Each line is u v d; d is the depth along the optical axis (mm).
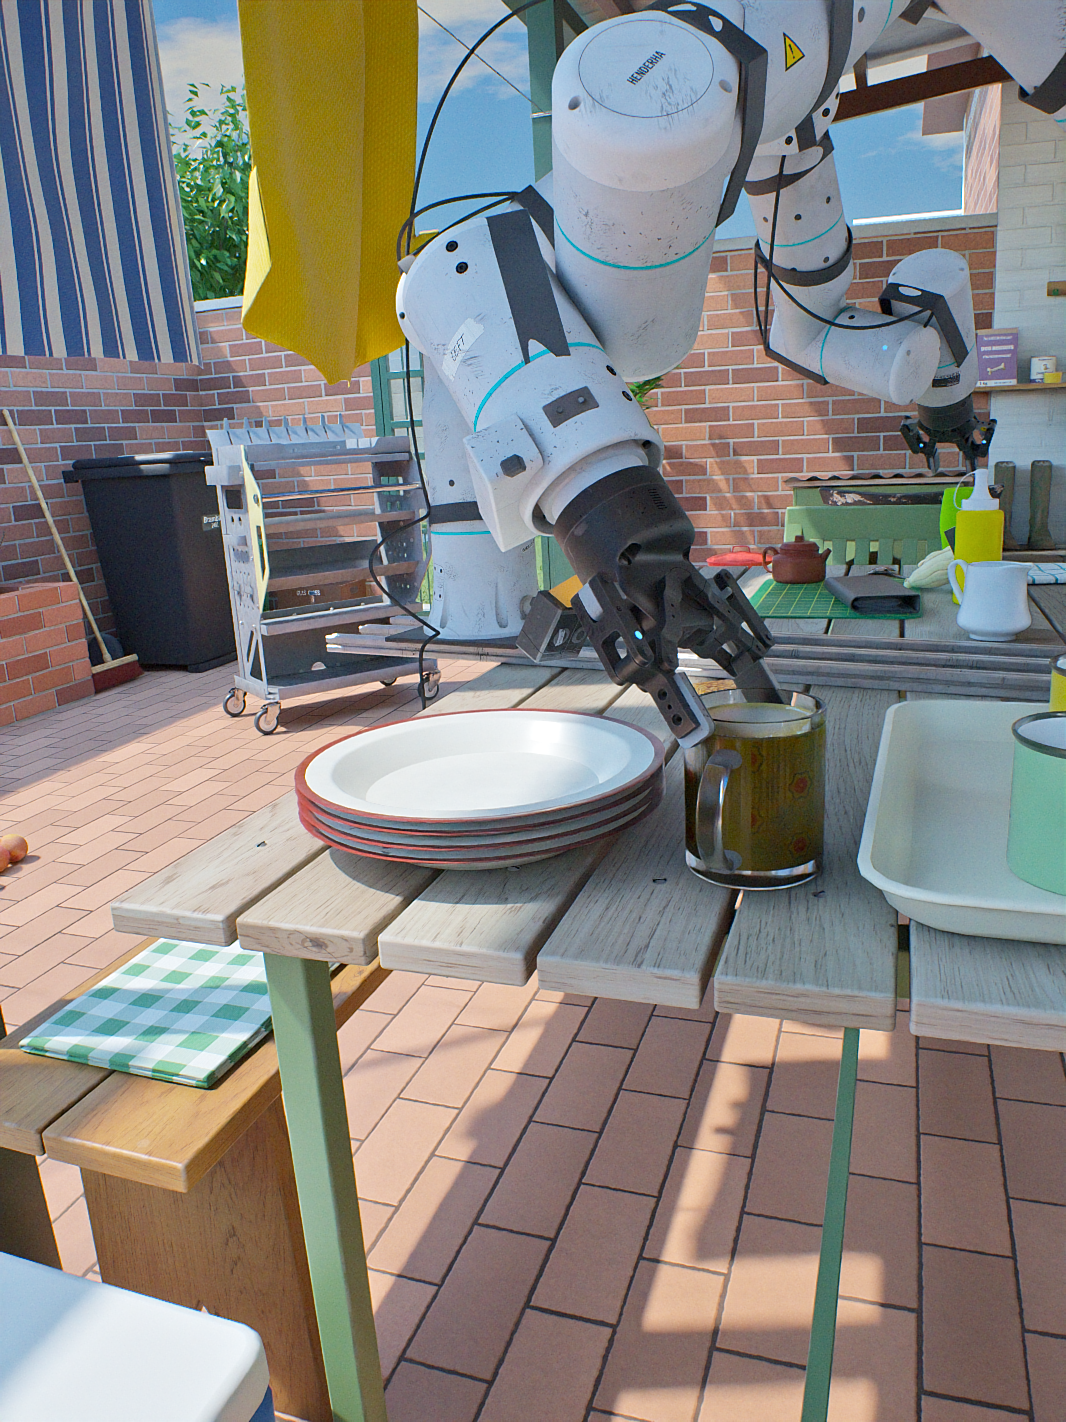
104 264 1200
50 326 1122
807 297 1262
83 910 2352
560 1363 1120
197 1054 934
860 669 984
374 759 718
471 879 606
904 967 539
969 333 1313
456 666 4719
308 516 4091
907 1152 1420
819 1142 1453
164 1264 1069
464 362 633
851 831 644
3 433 4532
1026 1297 1162
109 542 4807
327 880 616
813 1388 894
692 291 638
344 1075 1678
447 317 638
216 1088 903
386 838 587
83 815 2995
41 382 4725
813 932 519
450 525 1192
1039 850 535
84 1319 768
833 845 625
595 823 590
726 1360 1111
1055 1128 1444
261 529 3549
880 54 4186
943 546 1704
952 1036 452
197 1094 896
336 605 4221
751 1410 1048
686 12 534
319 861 645
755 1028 1746
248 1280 1031
